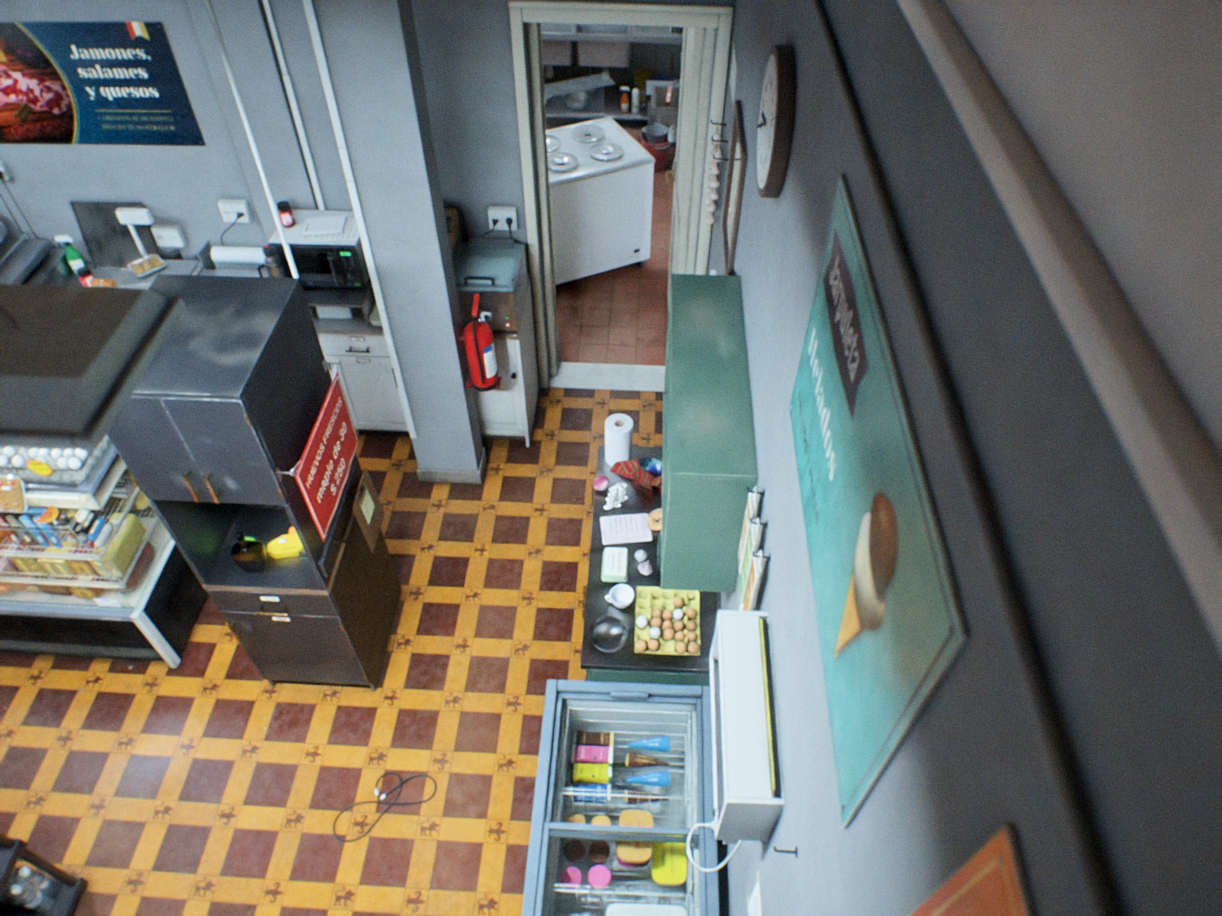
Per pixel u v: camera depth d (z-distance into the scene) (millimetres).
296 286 2921
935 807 943
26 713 3908
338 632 3580
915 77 1117
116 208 4588
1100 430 636
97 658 4112
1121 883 578
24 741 3814
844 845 1325
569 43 7383
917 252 1088
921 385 1055
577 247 5976
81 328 1151
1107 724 608
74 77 4039
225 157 4350
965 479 852
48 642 3989
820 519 1569
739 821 1933
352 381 4787
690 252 4815
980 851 797
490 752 3836
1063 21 710
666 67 8066
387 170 3454
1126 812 578
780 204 2236
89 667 4079
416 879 3459
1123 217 613
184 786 3697
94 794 3660
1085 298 622
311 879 3449
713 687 2273
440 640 4224
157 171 4422
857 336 1349
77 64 3990
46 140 4296
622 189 5812
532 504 4831
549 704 3088
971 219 908
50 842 3515
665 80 7916
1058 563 692
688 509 2578
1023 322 774
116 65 3990
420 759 3807
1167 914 525
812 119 1830
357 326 4484
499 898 3417
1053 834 677
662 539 3039
